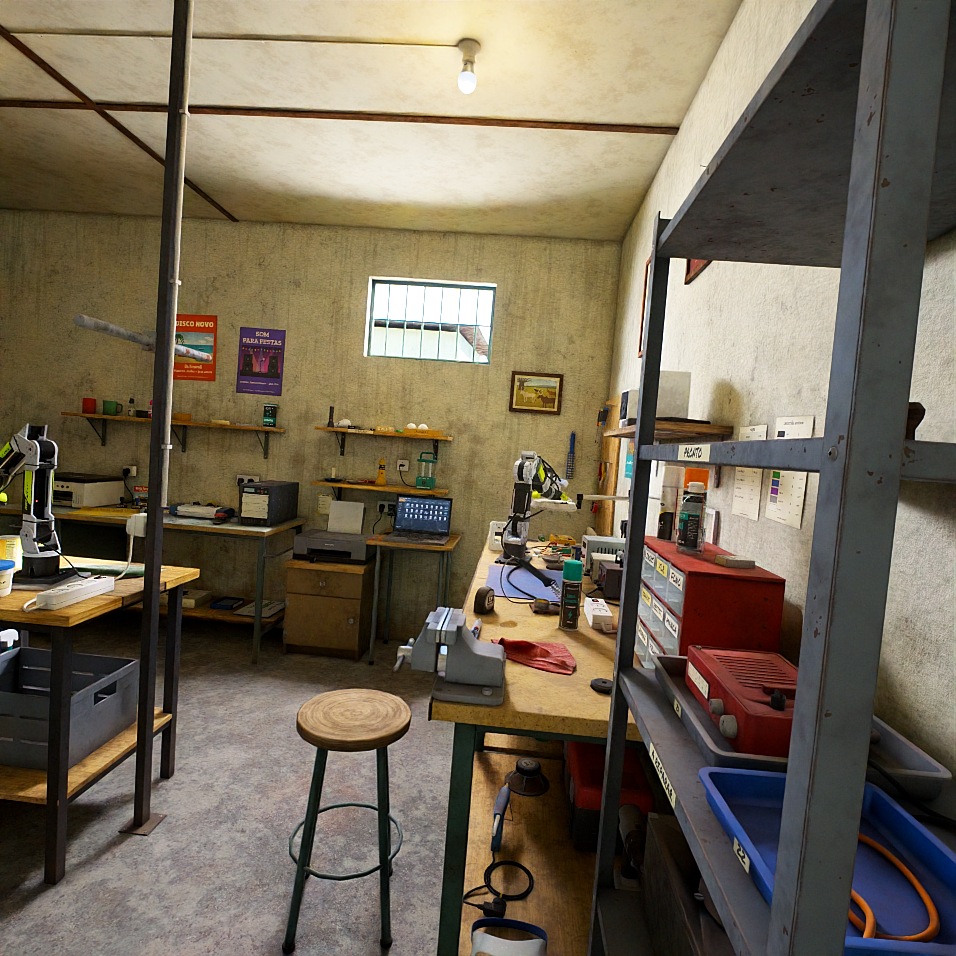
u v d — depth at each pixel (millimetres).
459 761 1040
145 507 3468
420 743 2426
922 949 370
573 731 994
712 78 1841
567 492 3564
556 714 999
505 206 3098
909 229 312
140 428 3712
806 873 331
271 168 2859
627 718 935
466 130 2380
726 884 457
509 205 3082
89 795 1915
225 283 3635
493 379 3560
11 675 1940
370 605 3458
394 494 3630
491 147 2500
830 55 434
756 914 428
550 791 1784
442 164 2686
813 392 1047
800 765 343
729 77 1670
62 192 3359
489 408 3570
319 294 3602
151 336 1697
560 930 1262
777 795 569
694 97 2046
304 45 1930
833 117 509
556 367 3534
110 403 3560
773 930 357
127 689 1894
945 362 721
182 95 1683
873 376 317
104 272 3680
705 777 559
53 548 1748
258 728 2442
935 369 738
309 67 2045
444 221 3372
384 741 1404
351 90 2164
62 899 1490
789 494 1102
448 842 1048
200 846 1724
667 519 1340
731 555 1210
